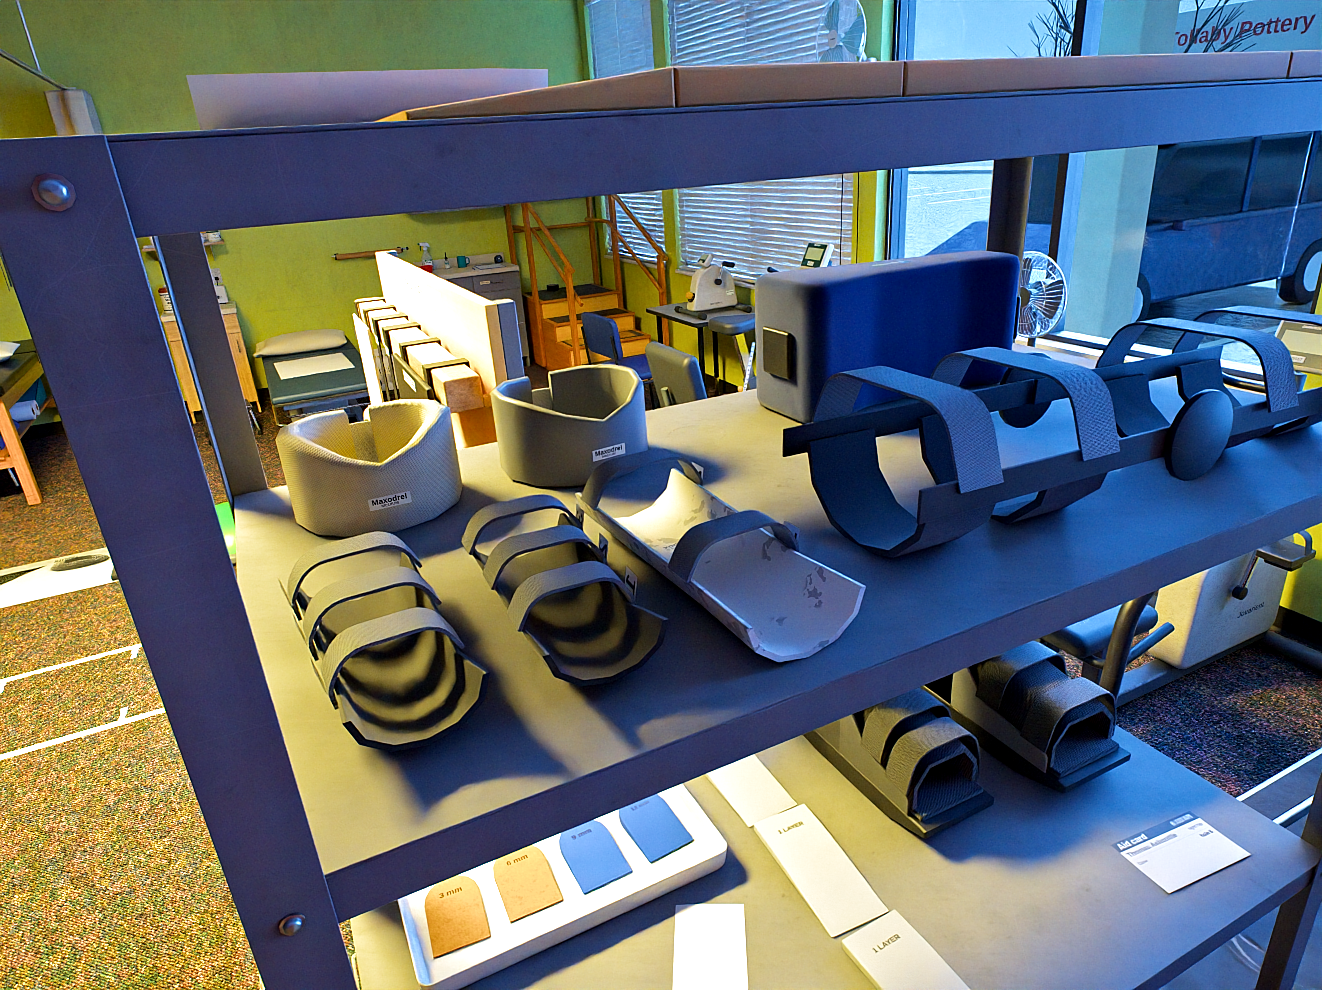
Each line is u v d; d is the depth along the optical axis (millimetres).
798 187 5092
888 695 499
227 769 326
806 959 860
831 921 896
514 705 469
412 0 6688
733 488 744
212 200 267
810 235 5077
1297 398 686
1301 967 1678
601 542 573
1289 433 782
